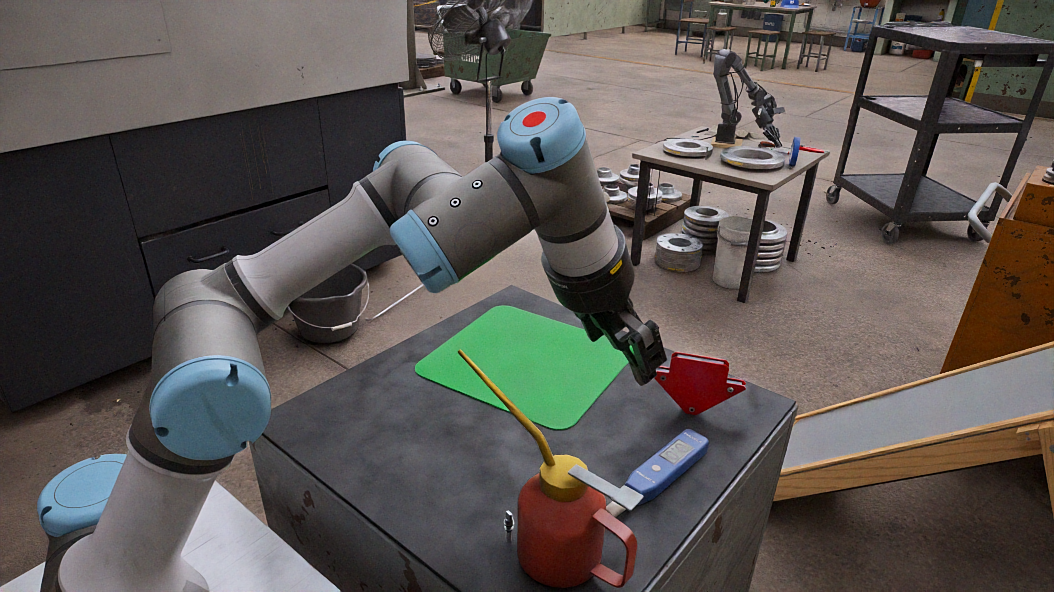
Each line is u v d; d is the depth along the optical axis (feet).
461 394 2.978
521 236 1.649
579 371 3.137
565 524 1.984
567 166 1.576
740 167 9.718
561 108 1.575
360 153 9.537
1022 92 21.270
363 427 2.769
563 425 2.789
